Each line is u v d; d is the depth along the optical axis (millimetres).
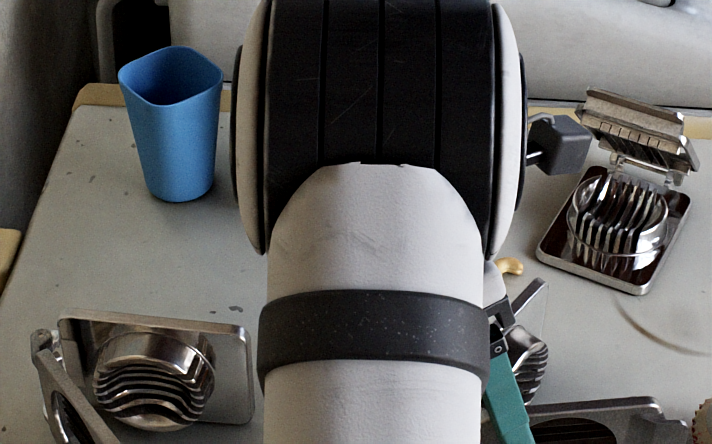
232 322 919
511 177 325
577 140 694
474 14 329
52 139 1488
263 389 329
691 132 1096
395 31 324
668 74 1195
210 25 1192
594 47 1182
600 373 892
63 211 1004
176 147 970
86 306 928
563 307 938
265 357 308
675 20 1187
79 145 1065
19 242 988
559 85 1209
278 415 302
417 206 311
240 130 325
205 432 845
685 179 1051
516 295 946
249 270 959
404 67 319
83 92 1119
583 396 876
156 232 988
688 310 939
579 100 1224
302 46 321
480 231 326
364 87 318
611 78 1201
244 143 322
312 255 309
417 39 323
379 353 297
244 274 956
